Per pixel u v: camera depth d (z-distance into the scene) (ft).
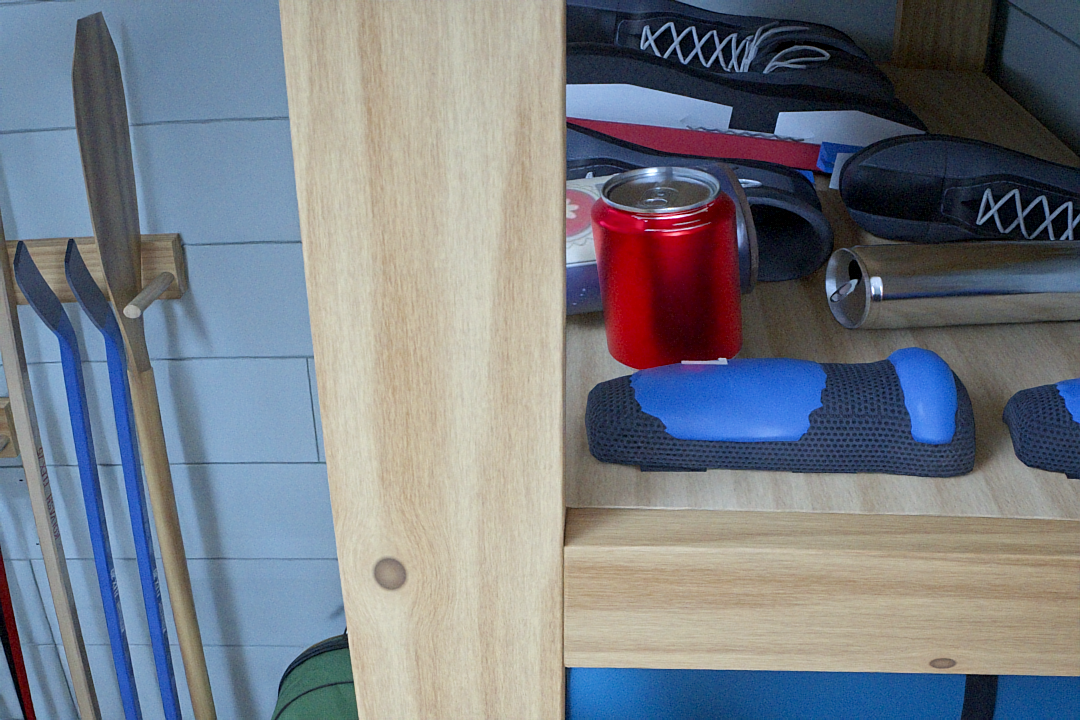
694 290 2.347
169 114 5.225
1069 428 2.231
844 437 2.217
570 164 3.030
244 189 5.466
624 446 2.250
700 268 2.313
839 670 2.240
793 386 2.217
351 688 6.588
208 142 5.315
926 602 2.135
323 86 1.588
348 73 1.575
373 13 1.519
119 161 5.122
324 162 1.662
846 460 2.232
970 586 2.109
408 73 1.575
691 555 2.088
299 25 1.531
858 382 2.234
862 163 3.053
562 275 1.772
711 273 2.331
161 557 6.285
